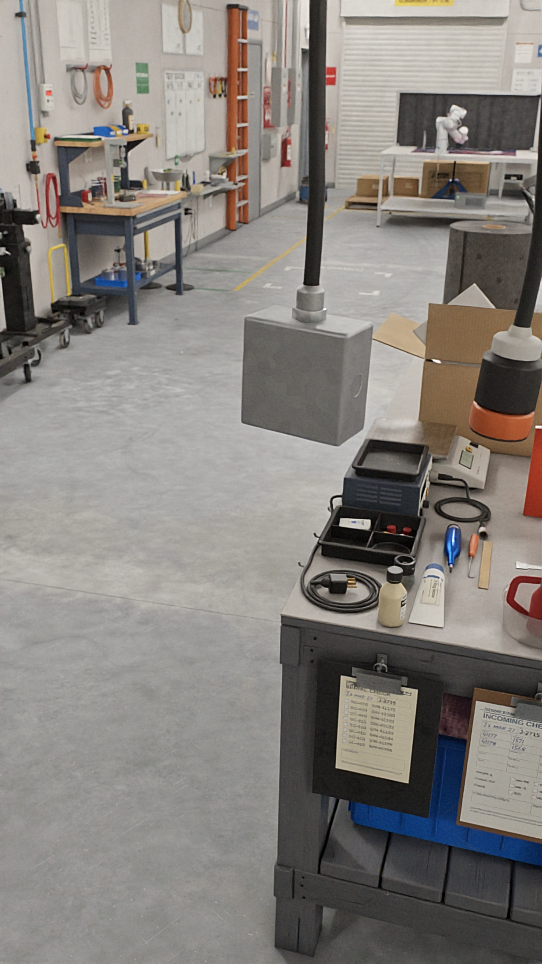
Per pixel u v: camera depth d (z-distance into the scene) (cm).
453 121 1090.6
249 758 257.1
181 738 264.4
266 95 1178.2
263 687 286.9
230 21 995.3
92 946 201.2
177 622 320.0
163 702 279.3
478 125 1203.1
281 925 198.3
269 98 1202.7
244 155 1090.3
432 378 234.7
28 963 197.1
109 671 293.4
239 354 625.7
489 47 1400.6
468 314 223.7
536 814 164.4
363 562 183.1
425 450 206.8
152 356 618.3
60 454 458.3
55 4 634.0
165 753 258.5
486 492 214.8
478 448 229.2
